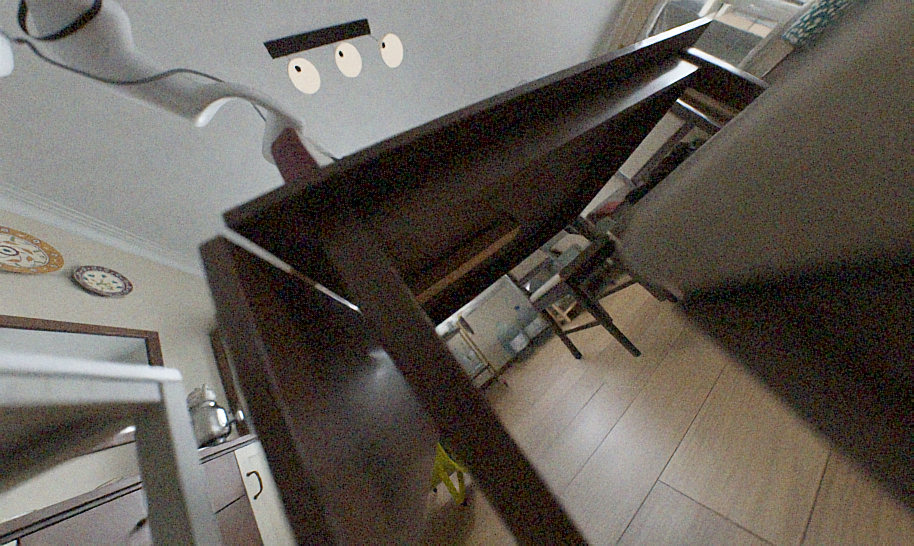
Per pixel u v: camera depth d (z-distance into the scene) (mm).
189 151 1351
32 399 118
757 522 272
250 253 224
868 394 57
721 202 59
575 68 368
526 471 170
